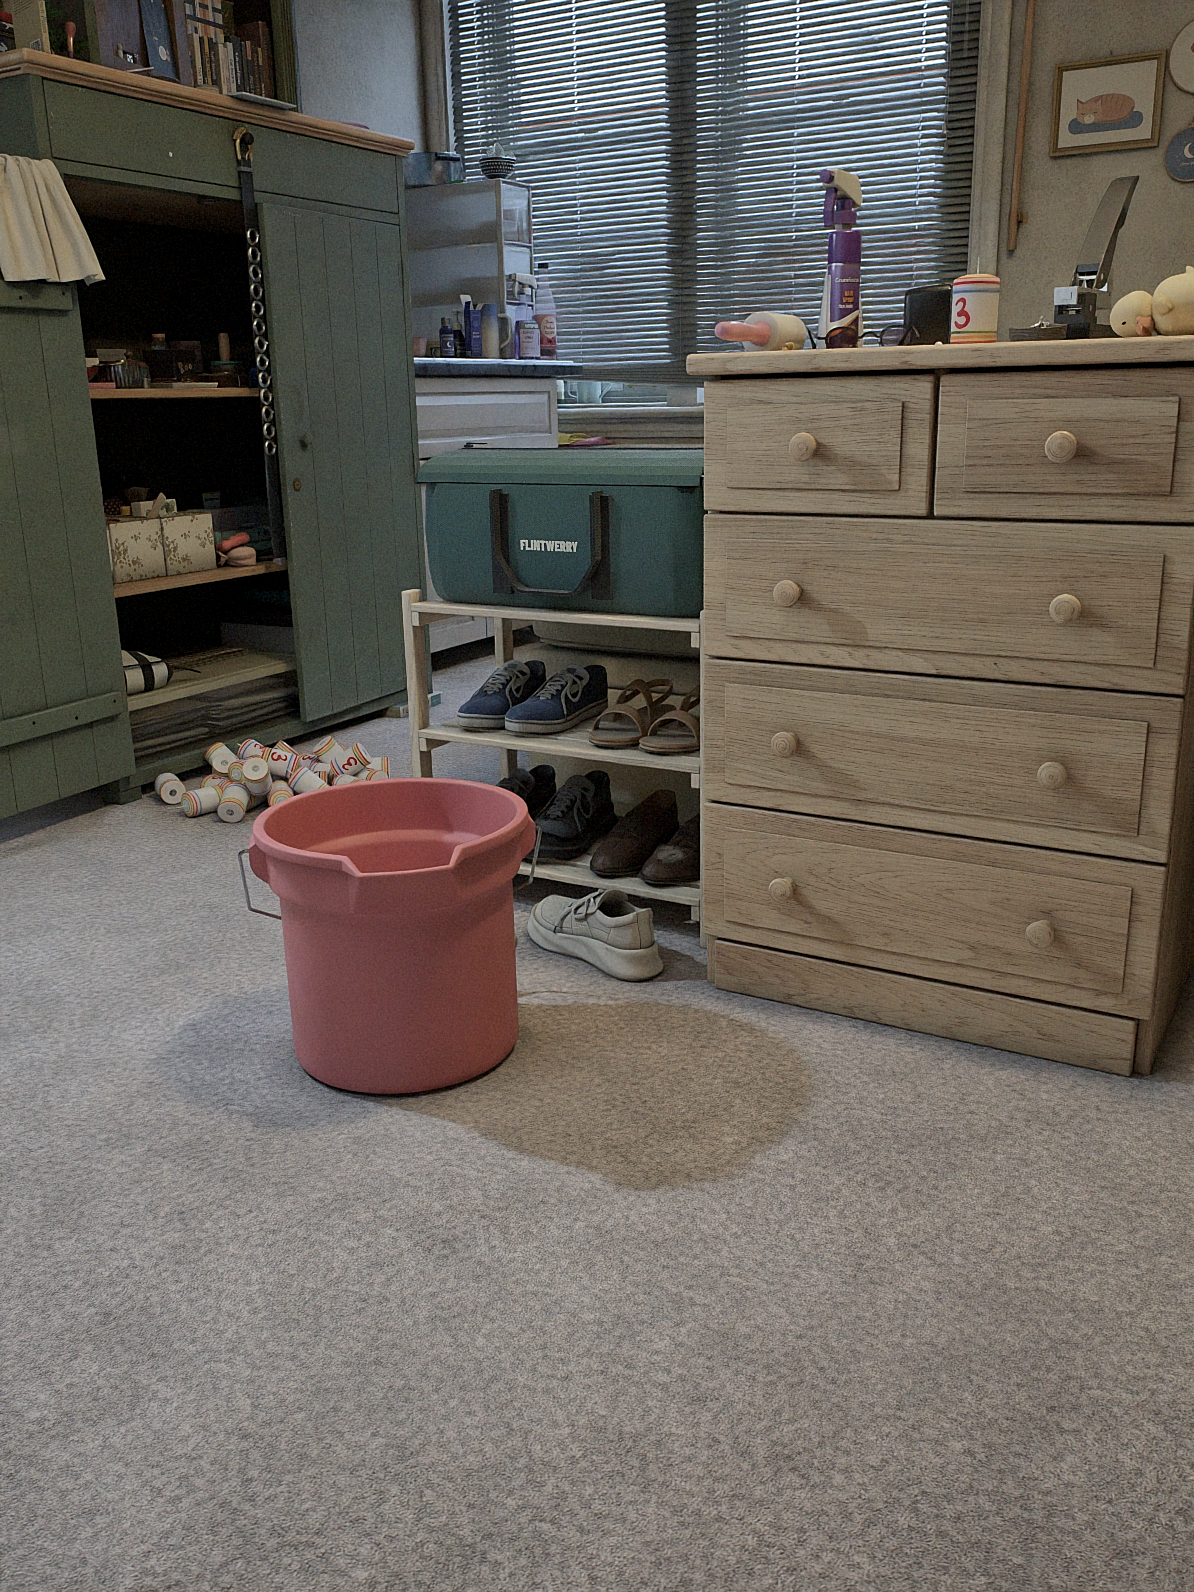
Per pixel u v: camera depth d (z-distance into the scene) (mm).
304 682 3105
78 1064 1657
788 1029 1709
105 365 2653
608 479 1871
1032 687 1510
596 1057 1647
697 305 4194
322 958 1528
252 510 3407
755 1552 938
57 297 2401
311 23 3973
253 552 3033
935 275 3818
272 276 2863
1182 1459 1012
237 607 3495
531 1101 1547
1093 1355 1122
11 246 2294
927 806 1604
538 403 4177
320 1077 1585
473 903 1534
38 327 2392
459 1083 1592
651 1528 960
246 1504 988
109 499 2995
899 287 3873
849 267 1707
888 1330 1157
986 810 1568
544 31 4216
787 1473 1006
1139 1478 995
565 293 4409
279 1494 997
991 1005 1633
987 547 1493
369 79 4213
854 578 1577
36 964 1959
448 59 4402
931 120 3717
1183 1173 1379
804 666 1646
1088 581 1447
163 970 1929
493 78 4342
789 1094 1551
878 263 3888
